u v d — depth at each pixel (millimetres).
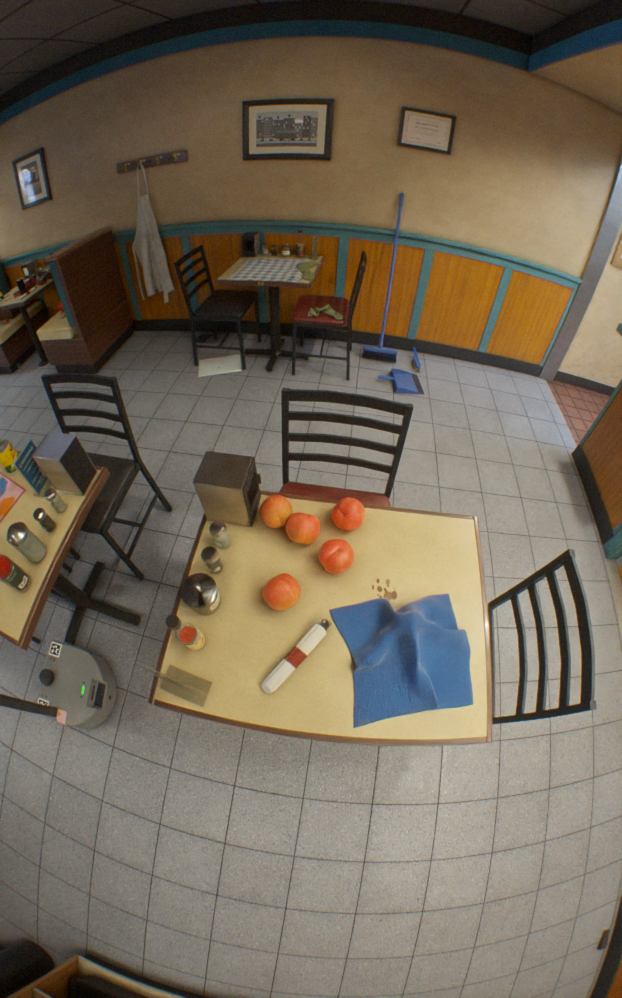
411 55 1142
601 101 986
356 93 1410
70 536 854
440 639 732
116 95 1306
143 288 2646
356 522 876
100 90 1239
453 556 892
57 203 1942
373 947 526
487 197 1834
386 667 707
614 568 1668
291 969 432
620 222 1630
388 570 861
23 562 772
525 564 1695
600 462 1908
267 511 866
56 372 2571
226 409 2306
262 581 825
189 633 671
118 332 2695
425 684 659
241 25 993
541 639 825
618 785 895
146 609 1444
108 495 1268
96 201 1990
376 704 655
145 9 653
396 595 820
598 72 652
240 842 852
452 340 2767
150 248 2326
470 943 487
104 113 1405
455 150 1625
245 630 746
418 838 885
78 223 2123
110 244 2223
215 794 976
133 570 1455
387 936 566
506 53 970
